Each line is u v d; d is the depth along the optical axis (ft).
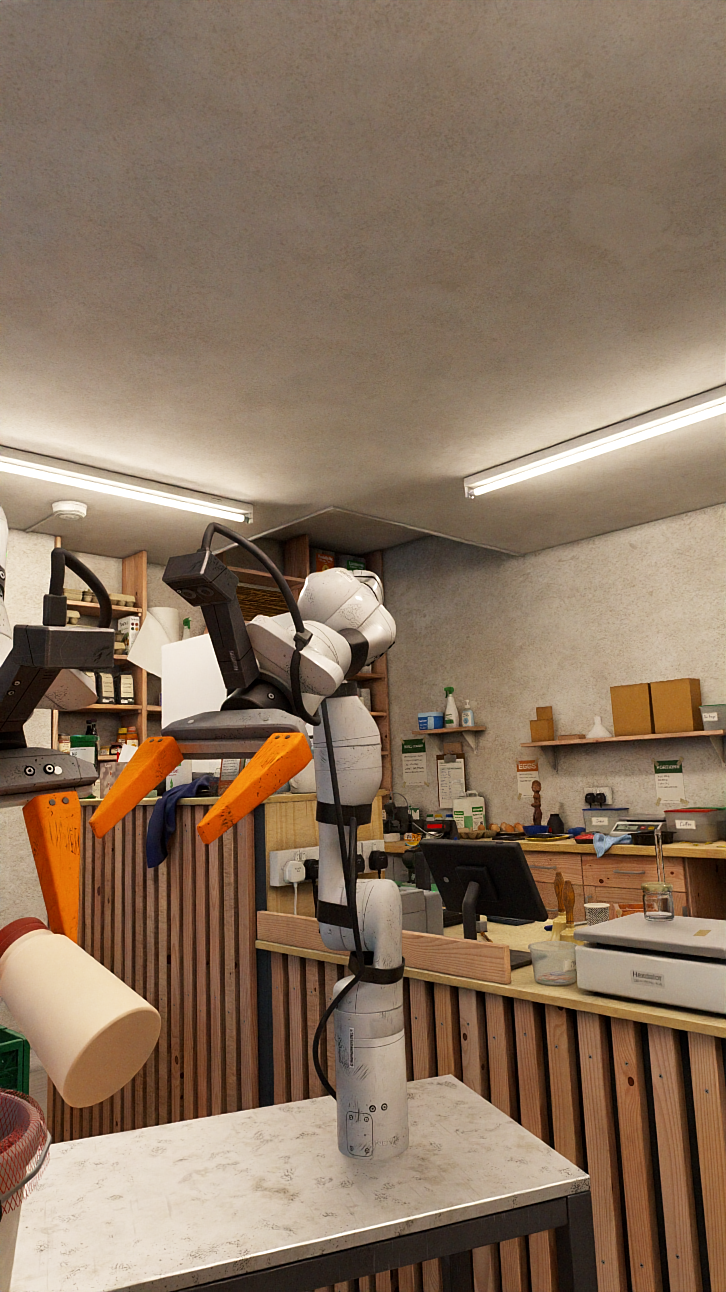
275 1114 3.956
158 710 14.878
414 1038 5.763
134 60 4.889
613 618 15.036
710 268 7.188
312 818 7.645
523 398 9.563
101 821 2.080
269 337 8.016
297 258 6.815
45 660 1.522
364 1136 3.461
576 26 4.784
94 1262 2.788
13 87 5.042
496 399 9.560
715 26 4.821
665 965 4.583
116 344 8.029
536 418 10.125
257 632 2.295
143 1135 3.780
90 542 14.507
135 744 14.552
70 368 8.452
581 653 15.448
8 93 5.084
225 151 5.624
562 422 10.274
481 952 5.386
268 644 2.299
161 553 15.385
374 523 17.351
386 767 18.656
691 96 5.322
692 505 13.816
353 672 2.692
